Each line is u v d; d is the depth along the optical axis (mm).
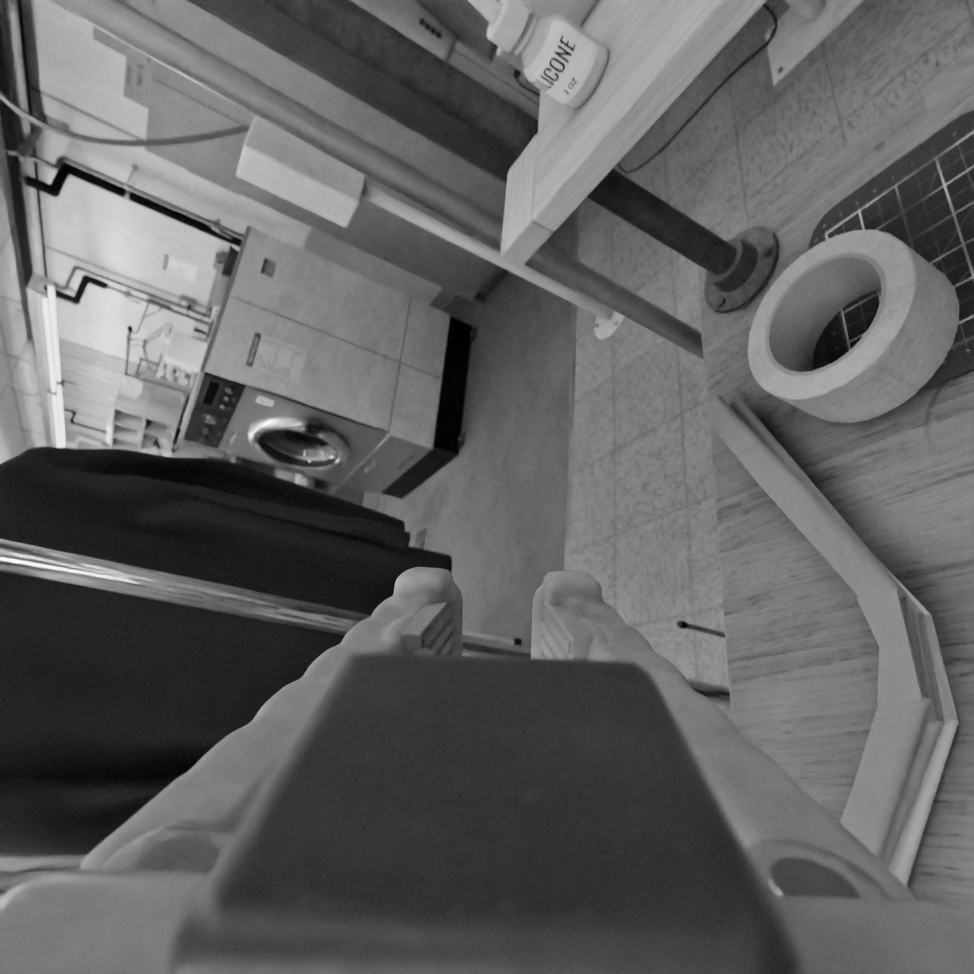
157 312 4550
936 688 319
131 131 3225
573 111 382
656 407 2020
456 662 61
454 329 3602
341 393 3089
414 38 1655
